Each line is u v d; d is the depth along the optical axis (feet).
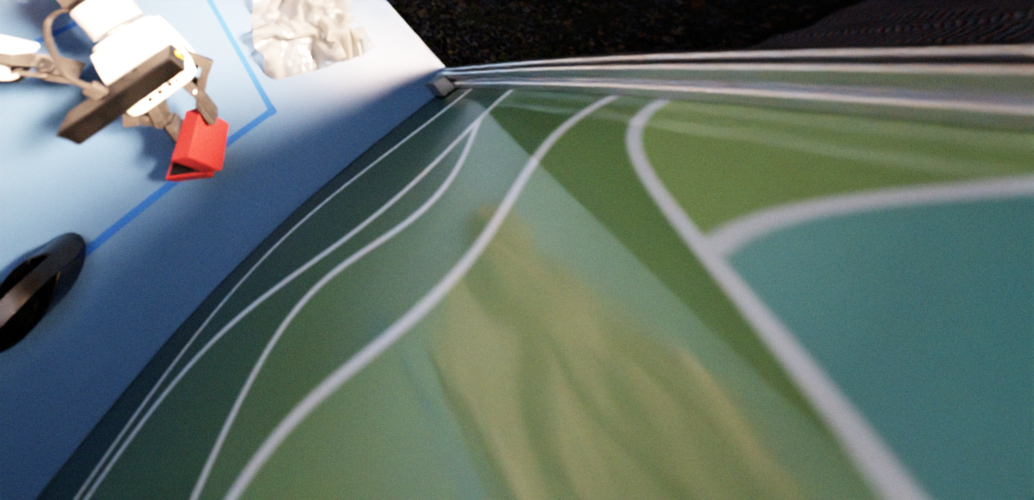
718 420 0.445
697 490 0.422
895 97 0.648
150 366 1.217
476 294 0.628
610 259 0.583
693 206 0.610
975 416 0.421
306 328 0.809
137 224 1.383
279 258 1.144
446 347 0.593
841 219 0.553
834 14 3.467
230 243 1.350
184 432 0.868
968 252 0.506
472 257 0.687
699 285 0.527
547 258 0.620
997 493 0.395
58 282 1.203
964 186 0.561
